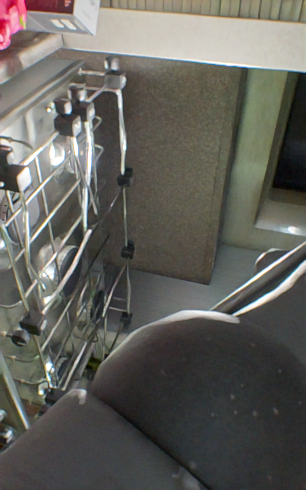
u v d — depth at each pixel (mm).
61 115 601
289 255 56
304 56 626
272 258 120
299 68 639
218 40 645
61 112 589
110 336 1263
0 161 470
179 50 671
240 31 629
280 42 623
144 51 688
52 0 517
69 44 716
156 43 674
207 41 651
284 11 604
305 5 592
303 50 622
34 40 650
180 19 641
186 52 670
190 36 653
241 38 635
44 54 668
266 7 607
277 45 627
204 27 639
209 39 648
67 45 718
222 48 651
